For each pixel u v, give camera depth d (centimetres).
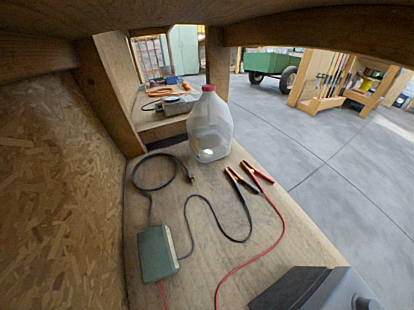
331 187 45.2
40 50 9.5
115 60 58.6
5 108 6.8
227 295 17.2
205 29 29.3
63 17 8.1
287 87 146.0
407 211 29.9
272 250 22.6
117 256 20.1
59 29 10.2
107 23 14.9
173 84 122.7
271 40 19.2
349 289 7.4
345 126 89.6
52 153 13.6
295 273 16.2
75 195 16.2
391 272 18.2
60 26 9.6
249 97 136.9
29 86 10.1
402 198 34.8
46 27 8.2
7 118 7.1
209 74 37.7
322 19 10.7
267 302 13.1
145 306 15.3
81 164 19.9
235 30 25.8
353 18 7.8
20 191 7.7
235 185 34.7
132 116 62.6
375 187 42.1
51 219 10.5
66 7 6.8
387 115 135.6
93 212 19.1
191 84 198.9
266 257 21.7
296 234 24.4
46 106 13.3
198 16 19.7
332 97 105.9
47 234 9.2
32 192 9.1
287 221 27.0
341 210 37.1
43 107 12.7
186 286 18.4
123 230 25.8
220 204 31.4
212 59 34.5
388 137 78.7
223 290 17.9
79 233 14.1
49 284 6.7
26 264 5.6
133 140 41.0
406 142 73.2
